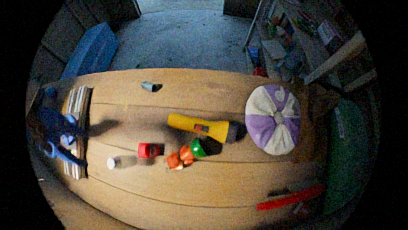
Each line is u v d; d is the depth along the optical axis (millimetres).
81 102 312
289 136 292
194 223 265
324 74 293
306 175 291
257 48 1285
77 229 110
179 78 366
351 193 145
